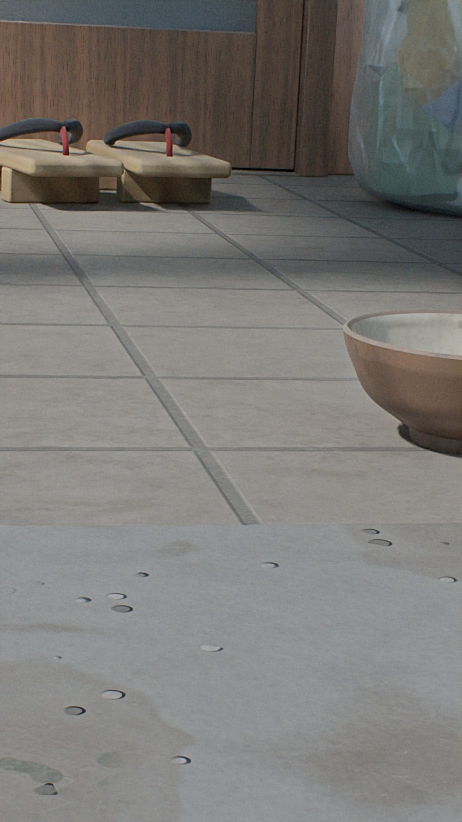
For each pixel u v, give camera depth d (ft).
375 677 1.681
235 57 6.765
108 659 1.692
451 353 2.793
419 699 1.632
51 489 2.273
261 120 6.841
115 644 1.733
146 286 3.965
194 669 1.678
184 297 3.841
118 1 6.675
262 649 1.739
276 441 2.588
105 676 1.649
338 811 1.394
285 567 2.001
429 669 1.709
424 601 1.908
